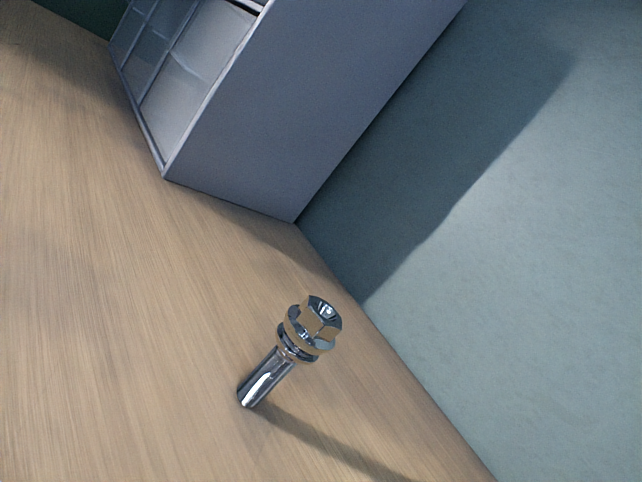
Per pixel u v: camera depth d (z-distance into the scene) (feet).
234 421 0.470
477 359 0.894
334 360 0.761
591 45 0.838
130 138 0.986
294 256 1.087
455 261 0.982
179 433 0.403
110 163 0.800
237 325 0.644
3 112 0.659
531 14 0.954
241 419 0.480
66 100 0.902
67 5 1.629
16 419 0.295
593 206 0.788
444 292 0.985
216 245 0.829
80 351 0.400
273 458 0.460
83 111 0.920
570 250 0.806
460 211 0.999
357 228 1.210
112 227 0.626
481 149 0.991
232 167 1.010
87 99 1.001
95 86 1.131
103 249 0.566
